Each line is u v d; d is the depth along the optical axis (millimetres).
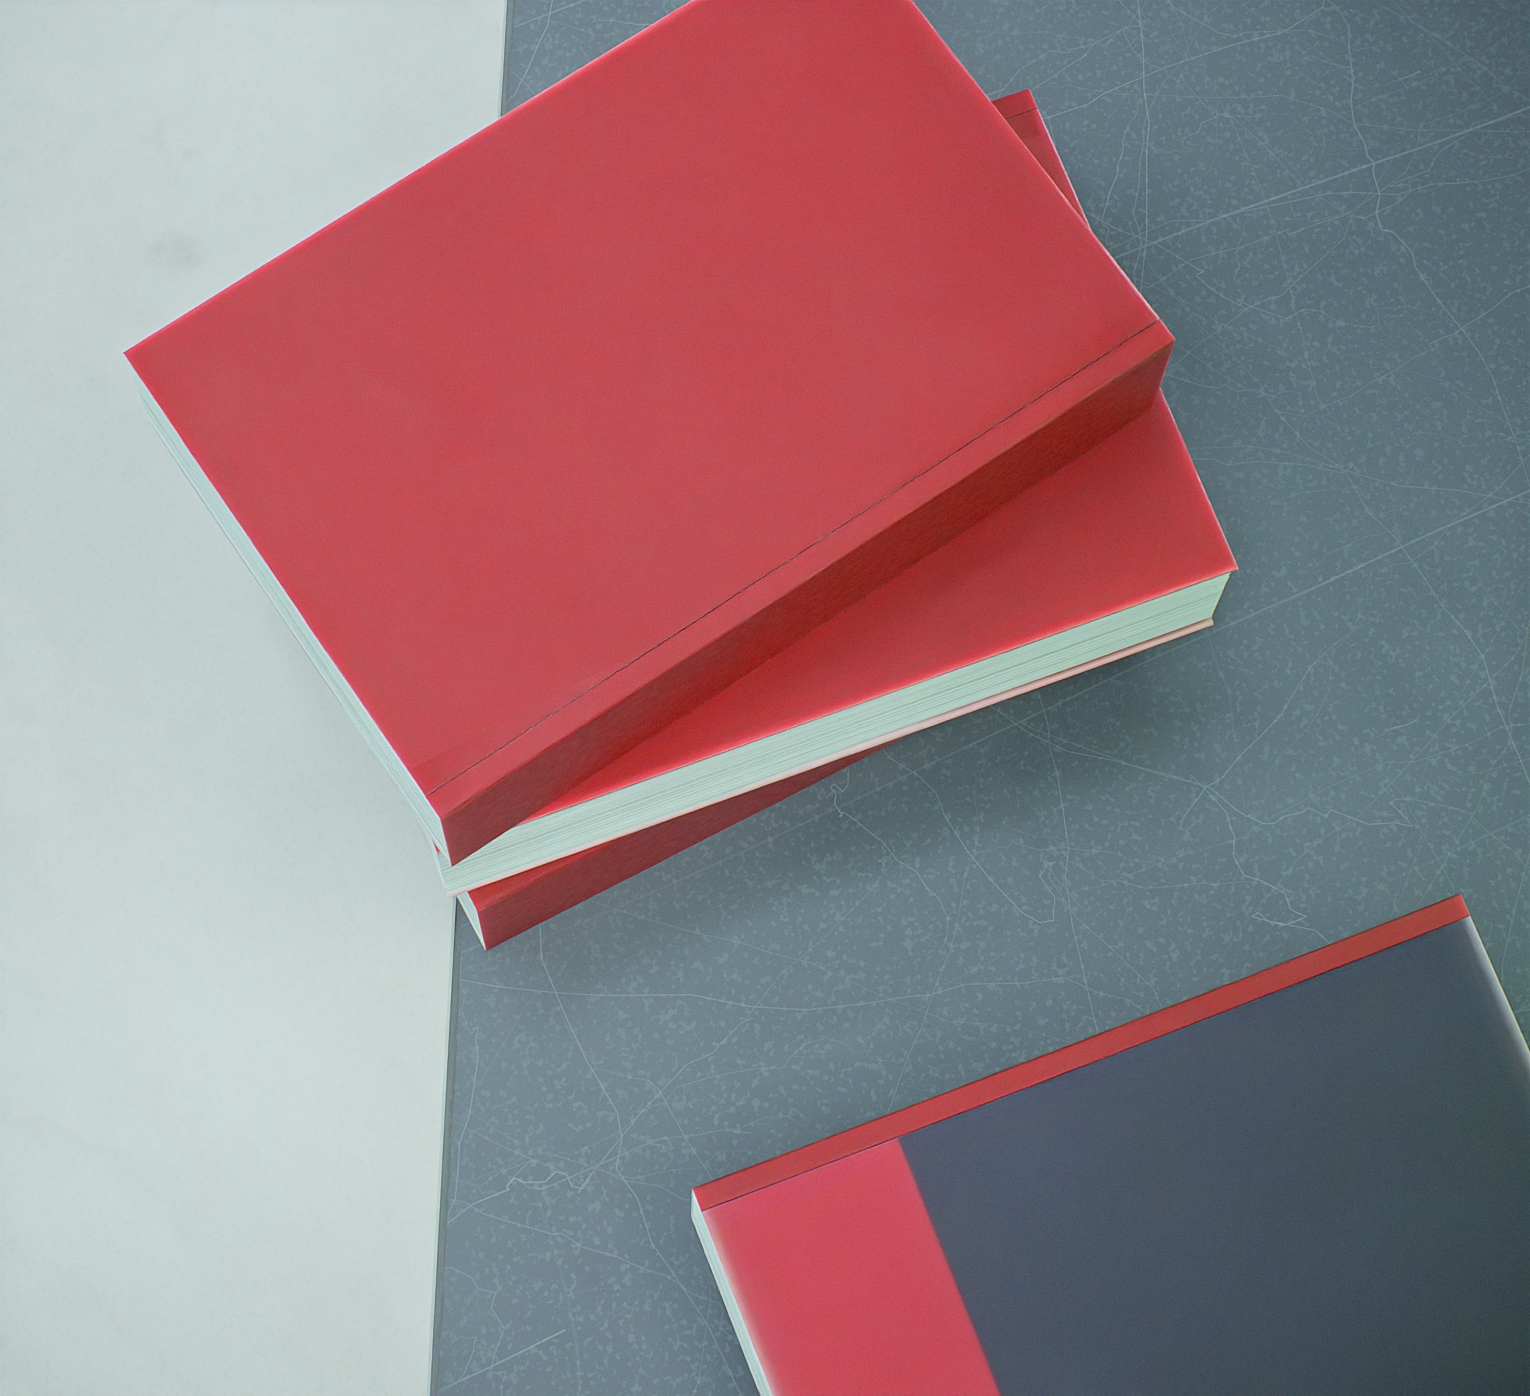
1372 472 995
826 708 884
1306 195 1019
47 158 1025
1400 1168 895
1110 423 892
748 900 963
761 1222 893
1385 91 1028
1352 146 1023
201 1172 944
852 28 886
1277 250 1014
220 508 871
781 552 848
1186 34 1033
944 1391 881
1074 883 963
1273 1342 883
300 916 963
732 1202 895
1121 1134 898
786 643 884
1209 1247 890
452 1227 939
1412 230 1015
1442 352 1005
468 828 852
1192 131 1024
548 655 841
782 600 848
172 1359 930
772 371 861
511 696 839
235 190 1022
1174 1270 889
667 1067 950
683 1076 950
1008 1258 890
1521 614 983
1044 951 958
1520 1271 888
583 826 906
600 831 916
